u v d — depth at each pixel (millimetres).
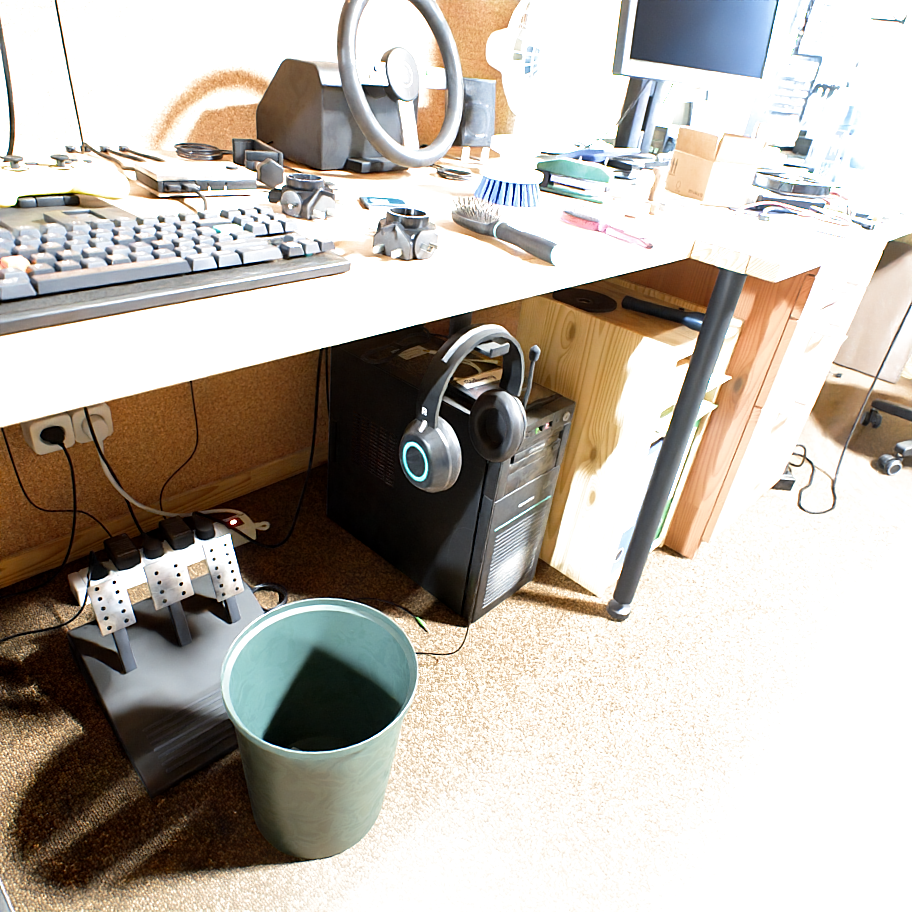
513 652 1246
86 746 993
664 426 1242
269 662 926
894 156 1799
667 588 1453
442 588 1301
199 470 1459
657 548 1571
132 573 1257
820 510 1800
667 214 1146
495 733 1094
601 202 1149
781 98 1999
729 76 1534
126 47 1015
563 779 1038
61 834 885
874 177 1389
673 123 1883
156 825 909
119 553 1242
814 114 1894
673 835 982
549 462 1219
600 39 1784
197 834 905
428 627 1274
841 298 1394
